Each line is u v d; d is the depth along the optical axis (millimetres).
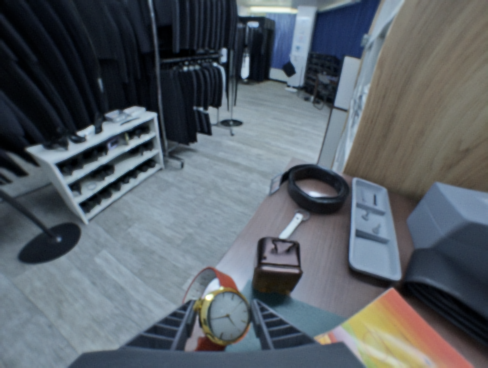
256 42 4923
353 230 331
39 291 949
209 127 2155
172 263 1206
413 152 411
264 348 80
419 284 258
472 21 289
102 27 1316
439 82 327
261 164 2194
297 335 79
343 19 3875
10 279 996
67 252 1134
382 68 357
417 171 427
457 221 252
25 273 1019
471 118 335
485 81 309
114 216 1450
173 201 1649
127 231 1356
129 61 1575
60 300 920
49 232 1129
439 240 273
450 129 354
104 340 806
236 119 3213
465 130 346
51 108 1180
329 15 4274
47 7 1050
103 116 1531
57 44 1176
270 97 4641
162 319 90
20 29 1106
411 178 443
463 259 273
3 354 787
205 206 1635
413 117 375
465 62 306
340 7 3966
